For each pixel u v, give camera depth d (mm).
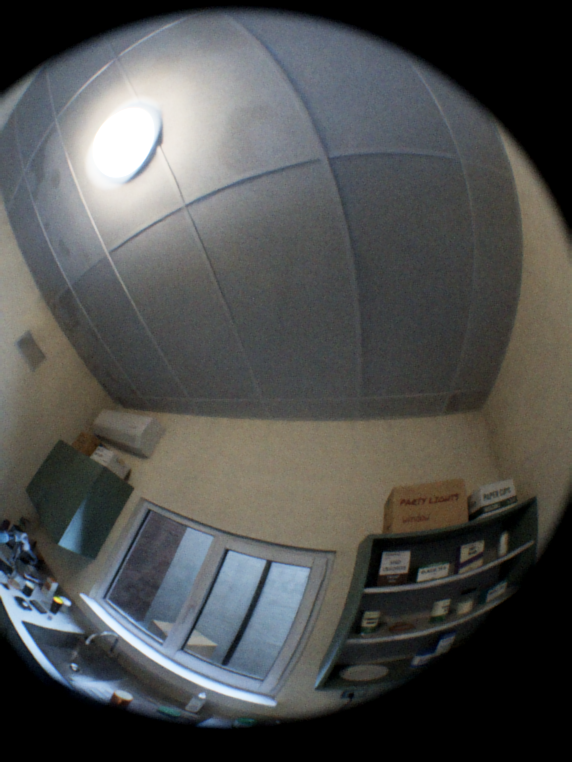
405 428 1060
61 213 913
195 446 1569
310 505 970
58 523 883
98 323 1492
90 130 509
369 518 785
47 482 1220
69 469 1281
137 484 1423
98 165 618
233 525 1013
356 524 791
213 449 1495
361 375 1042
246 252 851
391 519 570
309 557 771
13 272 1227
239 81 324
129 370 1752
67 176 722
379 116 287
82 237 1010
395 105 212
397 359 908
